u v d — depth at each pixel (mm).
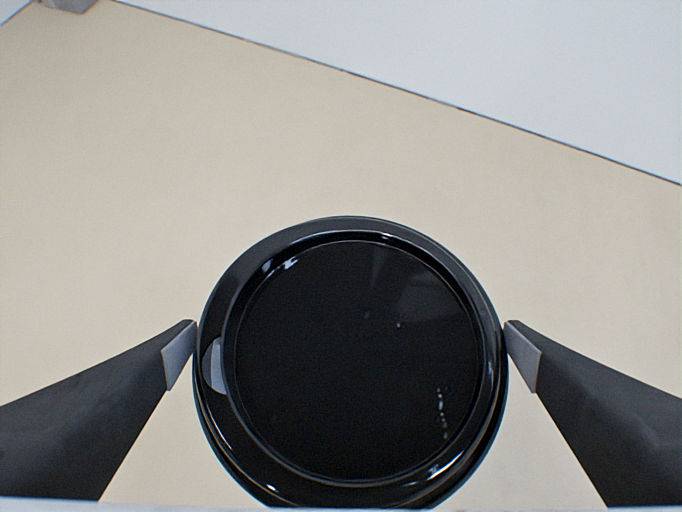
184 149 370
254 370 122
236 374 121
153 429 268
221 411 106
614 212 332
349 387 119
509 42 313
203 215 339
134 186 353
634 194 340
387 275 134
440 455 106
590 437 83
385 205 339
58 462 69
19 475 62
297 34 398
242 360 123
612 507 75
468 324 126
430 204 339
